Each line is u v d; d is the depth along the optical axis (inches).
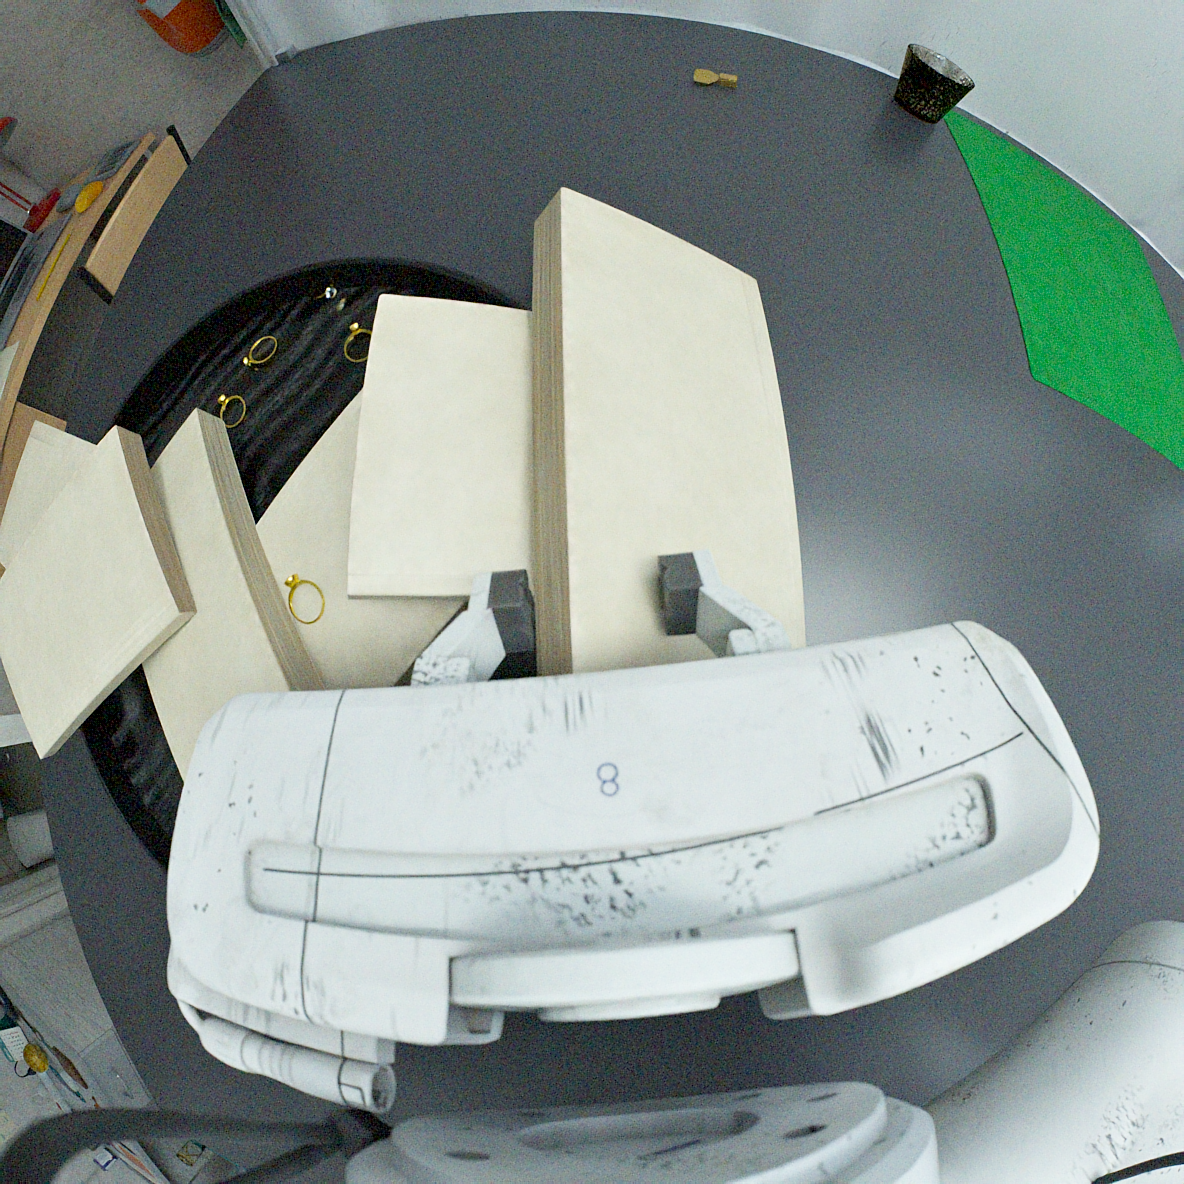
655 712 3.80
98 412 9.77
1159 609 9.24
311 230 9.94
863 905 2.47
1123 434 9.55
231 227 10.04
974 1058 8.46
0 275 15.34
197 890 2.72
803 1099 2.09
